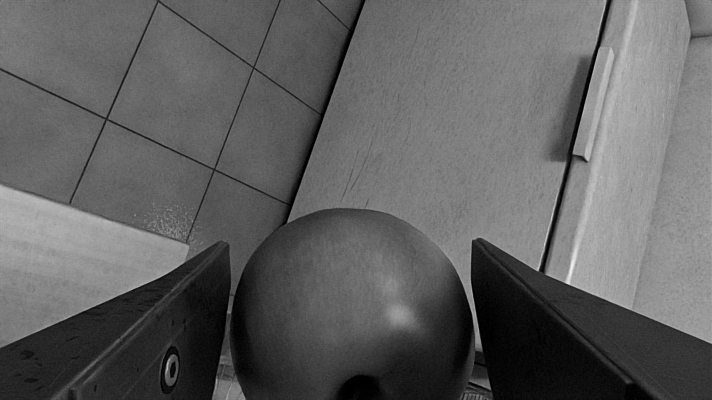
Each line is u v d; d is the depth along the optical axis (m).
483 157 1.175
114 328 0.081
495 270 0.113
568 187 1.029
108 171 1.142
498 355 0.112
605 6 1.125
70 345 0.075
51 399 0.062
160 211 1.246
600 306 0.088
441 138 1.265
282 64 1.471
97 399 0.069
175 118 1.246
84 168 1.103
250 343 0.113
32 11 0.997
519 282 0.101
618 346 0.073
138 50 1.160
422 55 1.400
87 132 1.099
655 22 1.206
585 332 0.078
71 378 0.066
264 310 0.112
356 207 1.354
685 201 1.467
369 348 0.106
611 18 1.098
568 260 0.980
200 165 1.313
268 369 0.109
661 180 1.524
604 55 1.042
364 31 1.582
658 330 0.078
